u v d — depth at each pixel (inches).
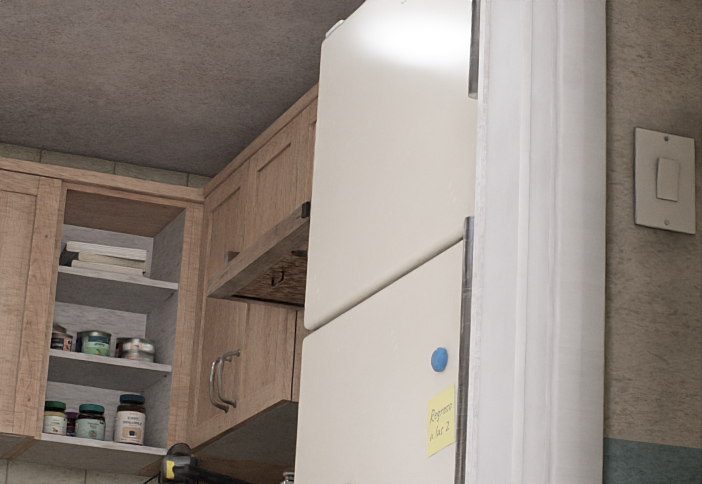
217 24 171.24
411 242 98.02
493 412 79.06
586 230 77.40
